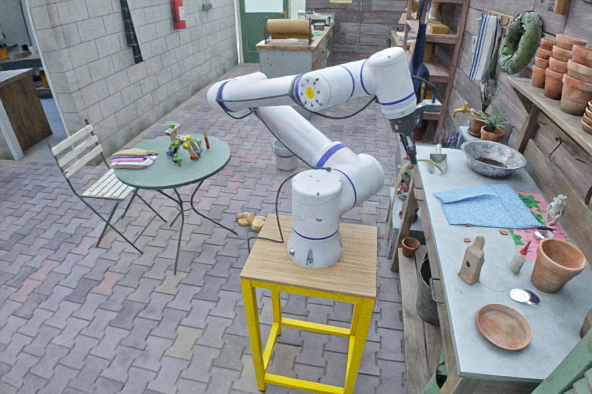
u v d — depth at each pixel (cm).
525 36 146.4
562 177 124.2
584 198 112.7
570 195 117.9
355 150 370.1
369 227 129.1
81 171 337.4
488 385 81.2
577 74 97.3
